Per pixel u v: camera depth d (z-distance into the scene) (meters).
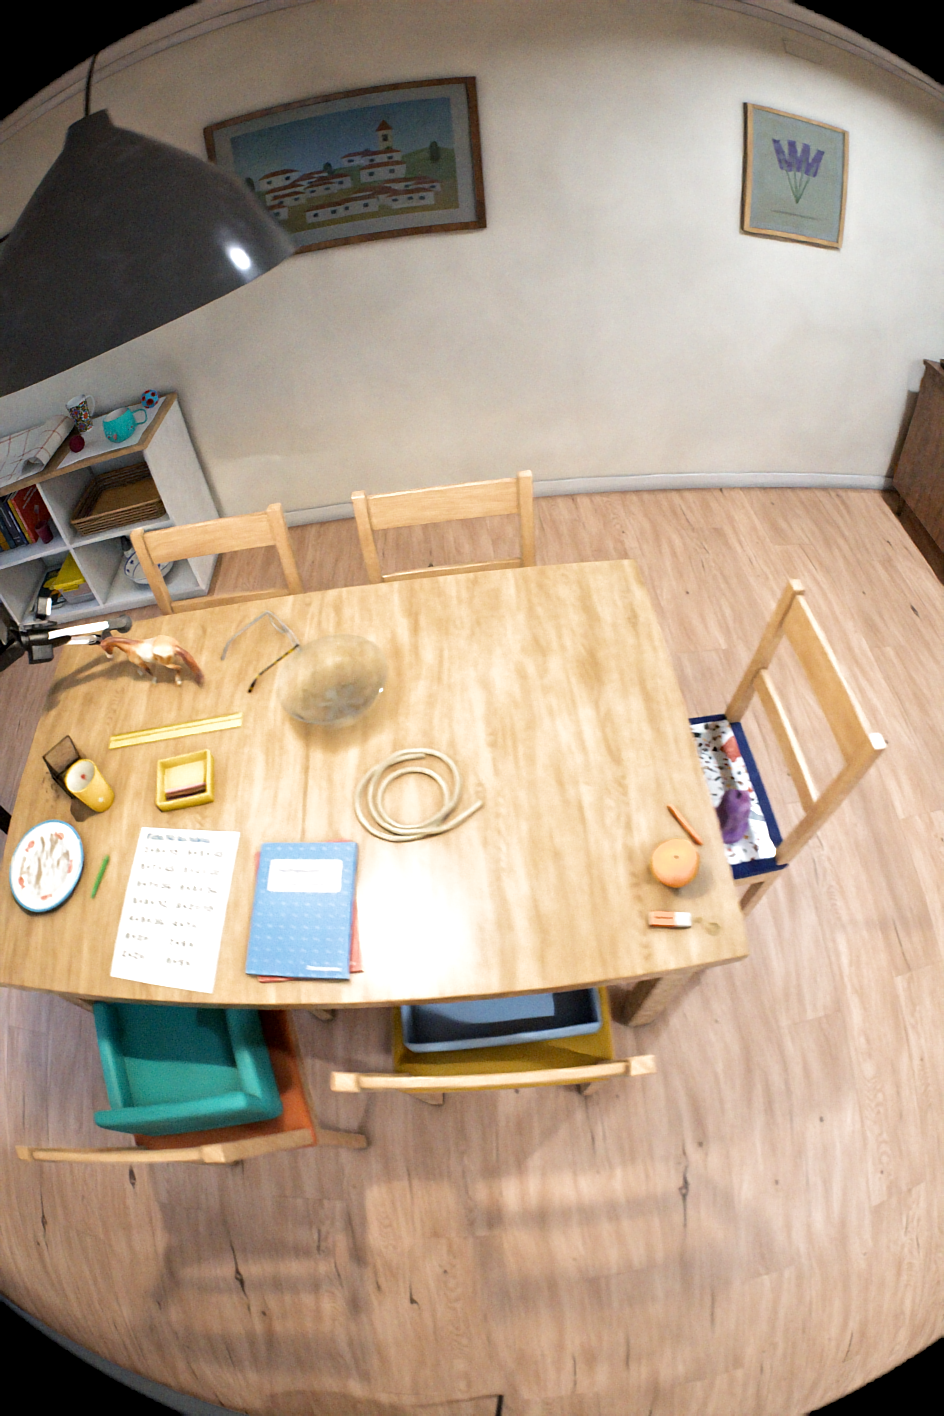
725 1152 1.357
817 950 1.658
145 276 0.404
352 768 1.211
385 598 1.463
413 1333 1.082
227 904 1.060
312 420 2.461
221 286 0.451
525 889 1.060
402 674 1.333
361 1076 0.784
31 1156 0.641
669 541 2.659
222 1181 1.344
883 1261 1.037
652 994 1.275
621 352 2.335
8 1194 1.172
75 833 1.126
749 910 1.569
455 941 1.014
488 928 1.024
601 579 1.463
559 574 1.478
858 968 1.608
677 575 2.537
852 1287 1.007
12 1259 0.971
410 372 2.346
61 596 2.592
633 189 1.772
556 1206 1.314
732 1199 1.273
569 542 2.675
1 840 1.974
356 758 1.223
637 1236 1.242
